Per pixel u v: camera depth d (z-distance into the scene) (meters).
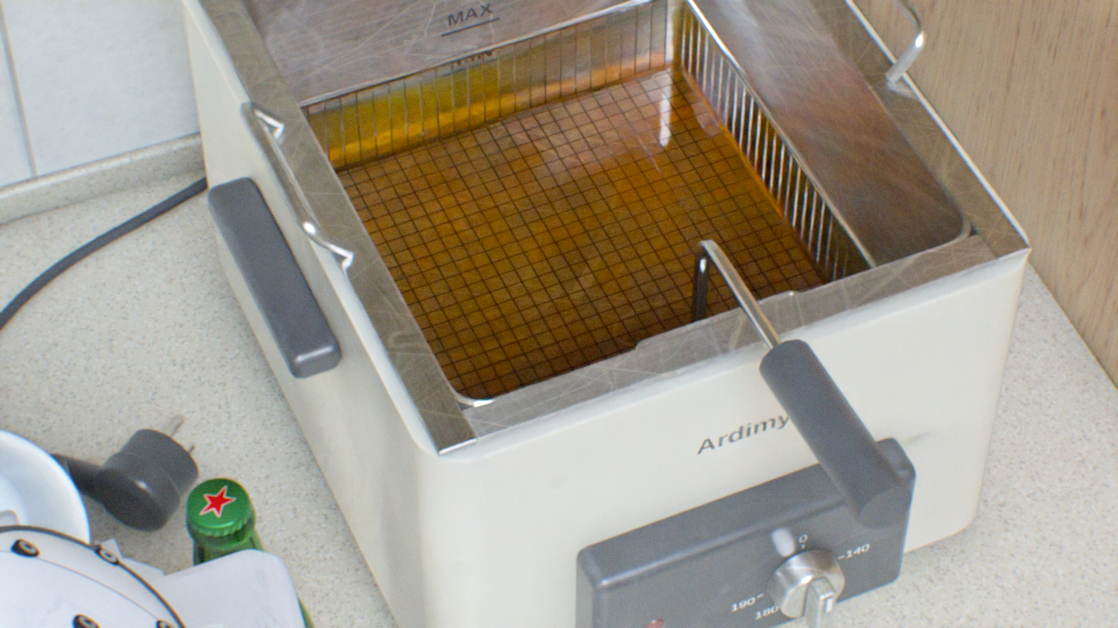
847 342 1.110
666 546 1.137
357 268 1.116
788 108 1.280
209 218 1.408
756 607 1.188
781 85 1.279
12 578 0.695
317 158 1.155
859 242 1.226
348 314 1.108
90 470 1.274
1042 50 1.310
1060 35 1.287
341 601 1.256
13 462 1.004
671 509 1.145
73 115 1.374
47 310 1.367
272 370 1.344
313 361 1.139
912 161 1.167
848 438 1.012
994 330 1.150
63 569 0.707
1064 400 1.335
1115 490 1.300
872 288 1.111
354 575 1.266
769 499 1.153
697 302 1.121
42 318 1.364
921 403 1.167
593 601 1.137
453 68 1.329
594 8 1.340
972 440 1.207
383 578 1.223
